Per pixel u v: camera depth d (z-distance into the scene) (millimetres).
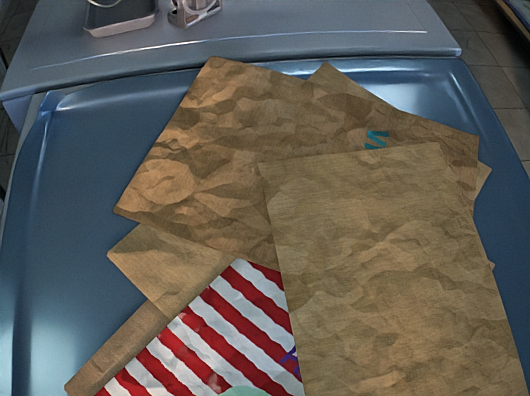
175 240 465
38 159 520
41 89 614
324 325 411
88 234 469
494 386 369
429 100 589
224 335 406
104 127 557
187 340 403
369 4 719
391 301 422
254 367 389
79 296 427
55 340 399
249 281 438
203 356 394
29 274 437
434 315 413
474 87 600
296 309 420
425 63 625
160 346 399
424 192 497
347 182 503
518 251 455
